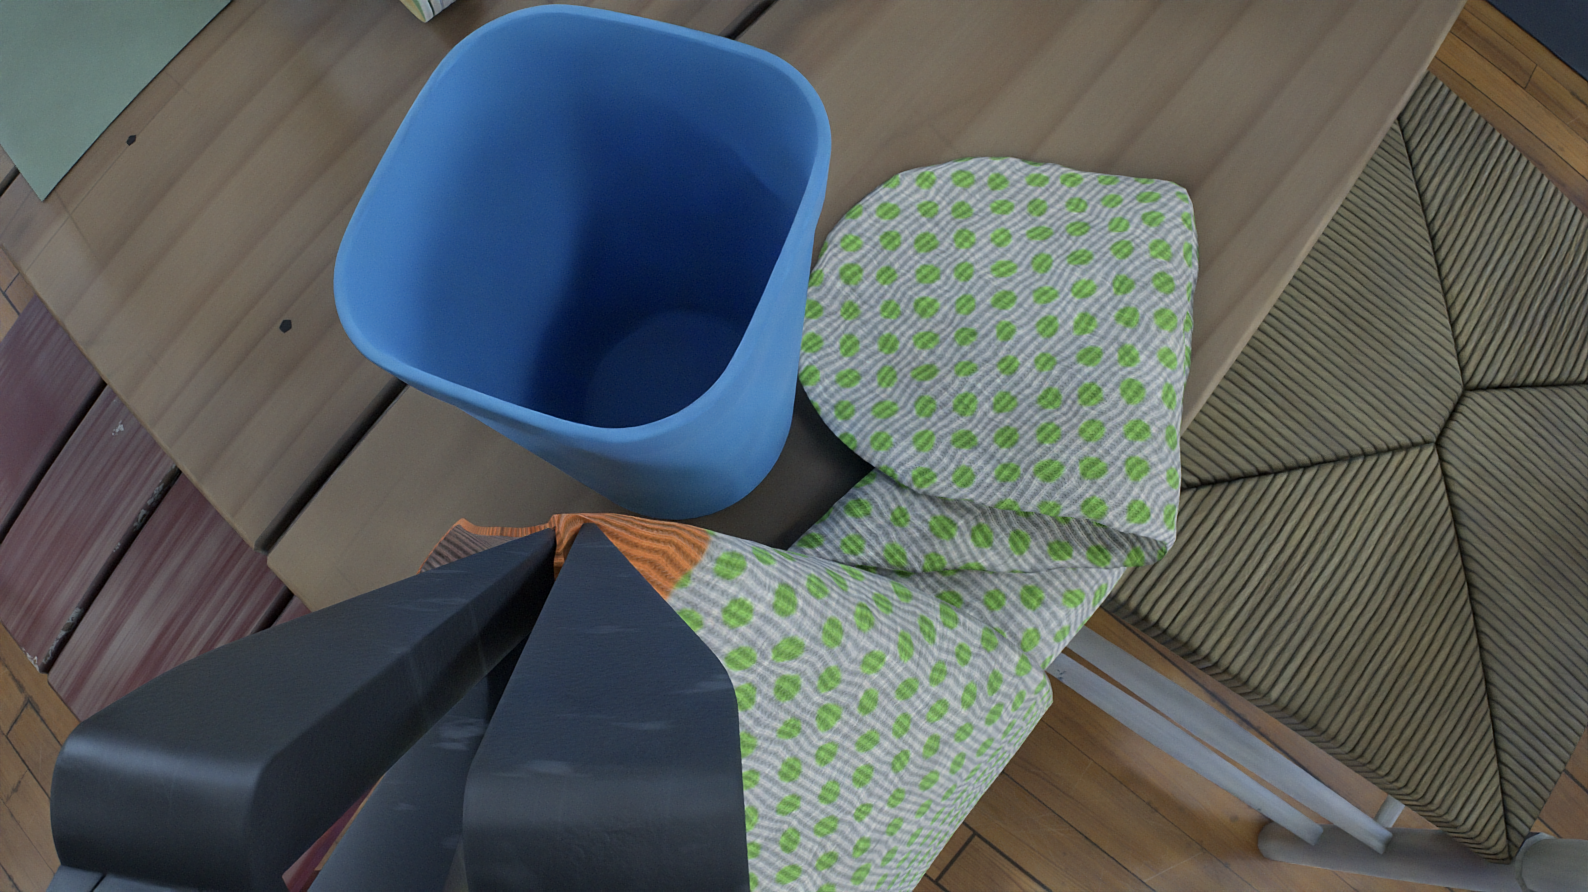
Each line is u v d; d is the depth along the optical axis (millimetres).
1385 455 535
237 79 276
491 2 275
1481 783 490
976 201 247
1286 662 512
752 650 172
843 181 255
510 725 80
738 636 169
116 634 550
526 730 79
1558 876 442
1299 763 925
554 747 76
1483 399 537
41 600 557
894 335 240
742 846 69
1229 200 249
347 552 241
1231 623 519
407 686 96
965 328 236
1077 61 260
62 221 270
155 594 554
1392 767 496
